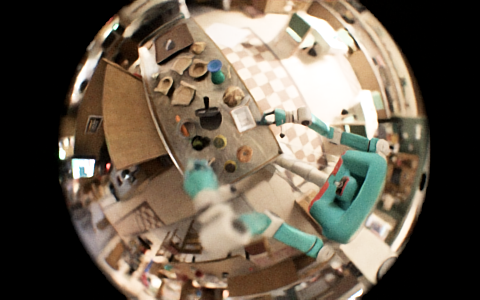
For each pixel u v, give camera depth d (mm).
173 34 383
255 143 573
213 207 167
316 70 1507
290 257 2112
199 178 199
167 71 453
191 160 241
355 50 953
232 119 510
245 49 1347
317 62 1480
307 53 1425
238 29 1235
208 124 532
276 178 1703
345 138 404
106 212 1353
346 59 1496
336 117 1648
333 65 1514
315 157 1736
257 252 1366
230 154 568
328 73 1536
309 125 423
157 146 439
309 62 1470
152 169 733
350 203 304
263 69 1437
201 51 448
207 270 1049
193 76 459
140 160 292
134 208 1515
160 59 420
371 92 1305
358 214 183
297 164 833
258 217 272
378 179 167
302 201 1663
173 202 1590
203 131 538
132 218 1537
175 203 1597
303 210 1541
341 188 296
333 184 397
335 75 1556
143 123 377
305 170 703
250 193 1694
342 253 482
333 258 1767
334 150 1778
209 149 553
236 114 521
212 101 520
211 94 514
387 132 1283
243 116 526
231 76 509
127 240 1627
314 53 1427
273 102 1531
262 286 1413
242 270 1103
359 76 1433
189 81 487
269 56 1404
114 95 180
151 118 459
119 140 206
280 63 1440
